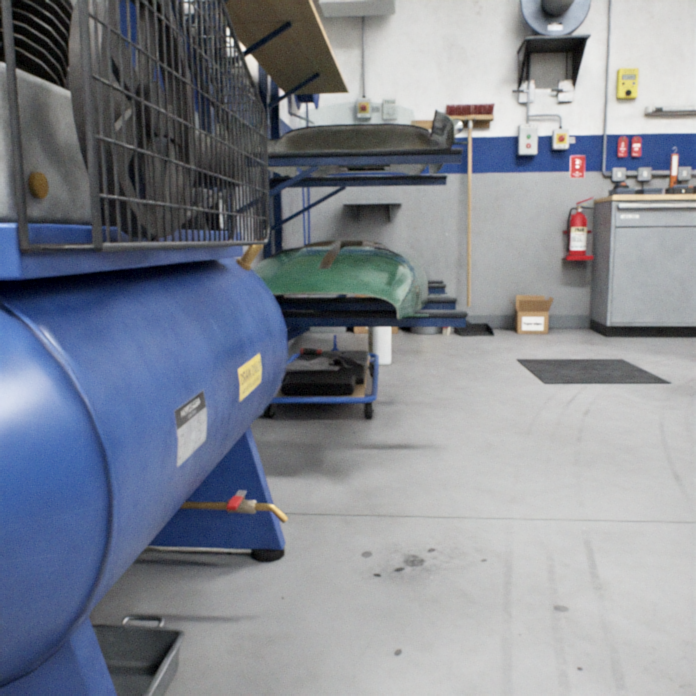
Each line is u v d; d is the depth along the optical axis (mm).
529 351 3951
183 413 777
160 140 669
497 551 1434
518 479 1861
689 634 1125
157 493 703
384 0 4305
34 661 621
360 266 2154
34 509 541
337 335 4686
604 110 4647
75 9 585
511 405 2683
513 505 1680
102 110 540
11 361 552
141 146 709
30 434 543
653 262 4343
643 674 1023
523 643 1107
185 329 868
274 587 1295
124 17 1785
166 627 1054
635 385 3020
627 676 1019
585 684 1002
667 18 4525
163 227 724
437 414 2558
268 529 1398
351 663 1059
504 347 4104
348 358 2893
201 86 899
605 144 4655
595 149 4691
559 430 2329
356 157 2393
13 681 629
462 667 1046
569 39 4305
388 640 1119
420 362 3634
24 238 537
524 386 3023
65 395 569
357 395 2448
